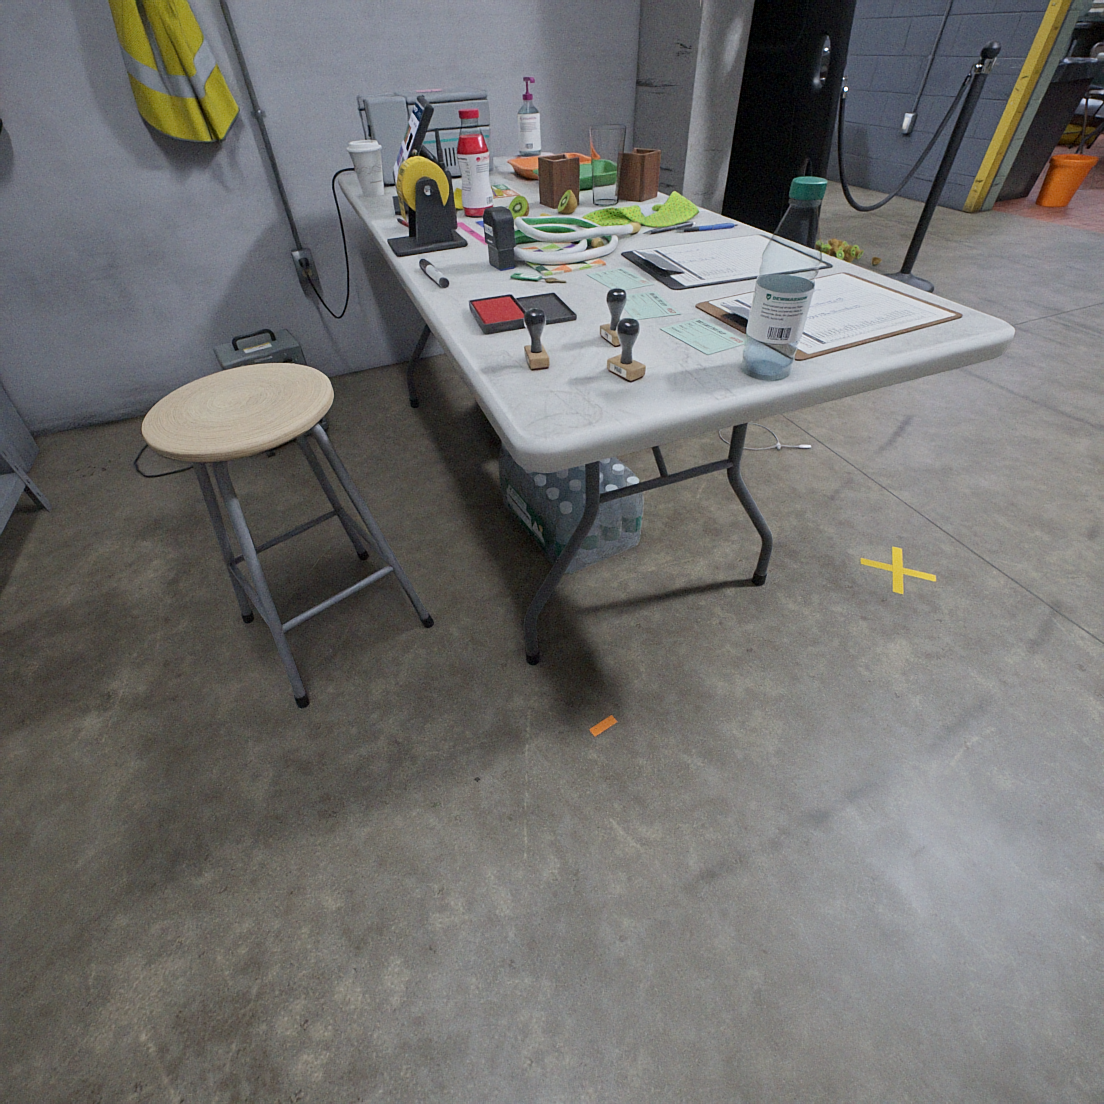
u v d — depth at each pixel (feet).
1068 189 12.727
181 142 5.811
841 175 7.996
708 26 5.771
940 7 12.412
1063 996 2.724
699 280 3.128
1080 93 12.376
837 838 3.271
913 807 3.381
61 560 5.292
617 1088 2.539
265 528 5.522
